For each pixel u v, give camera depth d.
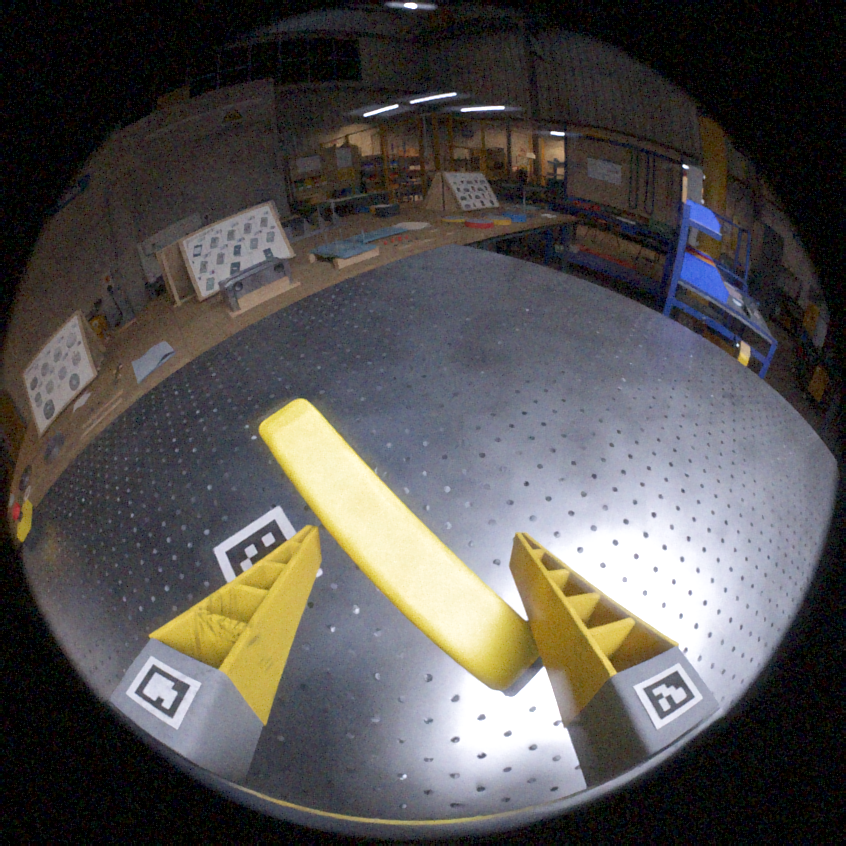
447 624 0.074
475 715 0.141
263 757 0.102
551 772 0.090
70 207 0.773
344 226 1.652
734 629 0.119
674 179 1.705
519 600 0.202
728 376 0.366
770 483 0.210
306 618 0.199
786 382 1.637
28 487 0.346
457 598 0.079
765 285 2.027
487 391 0.365
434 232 1.307
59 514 0.235
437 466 0.296
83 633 0.121
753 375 0.367
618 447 0.292
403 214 1.791
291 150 4.753
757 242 1.891
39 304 0.991
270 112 1.881
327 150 2.662
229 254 1.026
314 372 0.414
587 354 0.409
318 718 0.140
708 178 1.011
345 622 0.198
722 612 0.140
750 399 0.322
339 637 0.189
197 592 0.205
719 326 0.737
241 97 1.487
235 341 0.512
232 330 0.754
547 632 0.063
